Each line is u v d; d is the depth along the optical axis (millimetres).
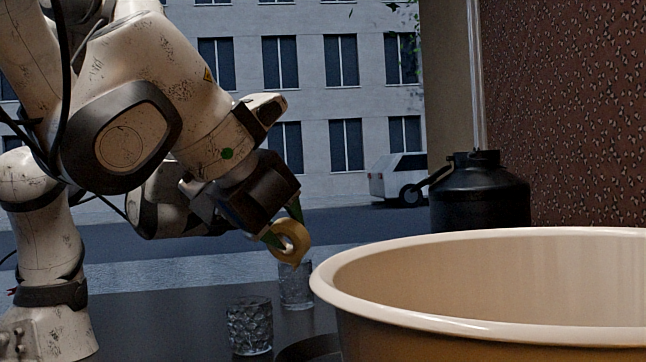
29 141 494
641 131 963
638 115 968
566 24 1176
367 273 387
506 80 1482
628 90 990
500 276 438
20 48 538
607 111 1056
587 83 1115
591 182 1123
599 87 1076
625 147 1009
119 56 500
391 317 222
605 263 411
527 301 434
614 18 1015
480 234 442
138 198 835
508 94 1476
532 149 1363
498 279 438
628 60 985
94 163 481
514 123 1452
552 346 196
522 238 437
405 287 415
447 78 2220
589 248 418
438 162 2382
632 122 985
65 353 975
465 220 1054
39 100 563
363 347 261
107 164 488
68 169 485
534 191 1367
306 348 920
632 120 985
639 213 982
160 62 515
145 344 1063
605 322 410
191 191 665
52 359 962
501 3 1480
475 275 437
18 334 956
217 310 1294
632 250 398
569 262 424
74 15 892
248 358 952
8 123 480
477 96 1628
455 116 2164
